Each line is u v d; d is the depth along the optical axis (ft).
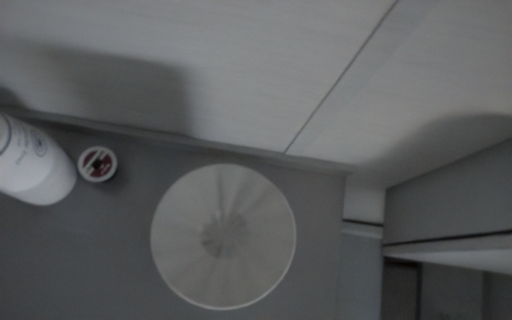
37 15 1.138
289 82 1.323
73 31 1.196
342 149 1.911
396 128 1.575
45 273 1.938
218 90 1.459
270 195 1.238
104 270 1.975
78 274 1.956
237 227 1.227
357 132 1.672
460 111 1.358
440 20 0.926
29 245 1.955
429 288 4.374
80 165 1.924
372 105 1.406
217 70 1.311
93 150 1.949
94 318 1.923
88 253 1.982
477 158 1.686
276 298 2.054
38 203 1.949
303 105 1.485
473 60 1.061
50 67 1.464
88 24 1.147
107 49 1.275
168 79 1.427
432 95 1.277
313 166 2.113
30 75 1.560
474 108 1.323
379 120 1.523
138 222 2.046
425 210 2.026
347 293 4.065
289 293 2.068
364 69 1.167
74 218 2.009
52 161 1.720
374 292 4.103
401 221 2.259
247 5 0.968
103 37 1.206
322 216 2.179
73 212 2.015
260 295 1.165
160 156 2.133
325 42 1.074
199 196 1.209
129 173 2.093
